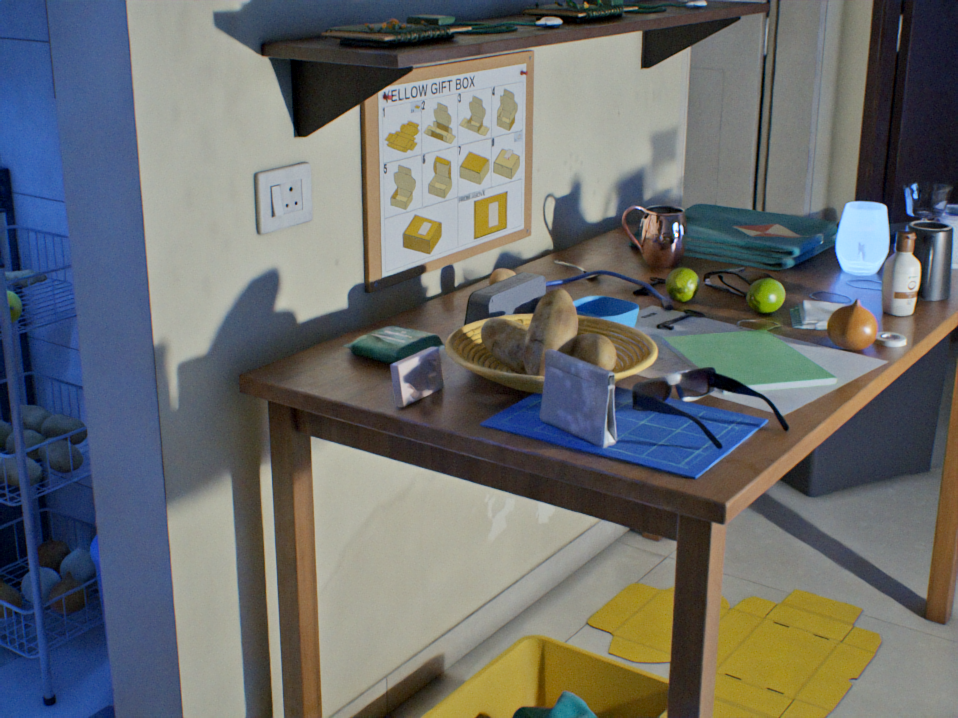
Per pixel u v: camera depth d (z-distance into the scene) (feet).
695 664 5.210
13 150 8.477
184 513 6.121
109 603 6.470
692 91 12.278
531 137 7.930
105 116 5.554
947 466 8.516
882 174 12.475
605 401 5.244
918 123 12.692
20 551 9.180
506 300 6.648
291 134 6.246
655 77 9.180
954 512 8.571
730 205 12.384
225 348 6.144
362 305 6.935
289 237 6.368
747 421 5.585
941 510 8.617
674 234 7.858
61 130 5.740
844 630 8.731
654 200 9.517
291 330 6.505
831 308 7.038
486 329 6.064
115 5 5.344
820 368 6.154
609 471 5.109
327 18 6.304
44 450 7.864
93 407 6.129
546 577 9.162
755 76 11.920
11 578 9.159
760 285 7.013
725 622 8.824
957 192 13.792
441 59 5.803
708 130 12.296
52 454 7.828
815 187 12.189
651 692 7.396
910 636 8.681
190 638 6.312
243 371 6.274
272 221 6.210
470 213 7.537
